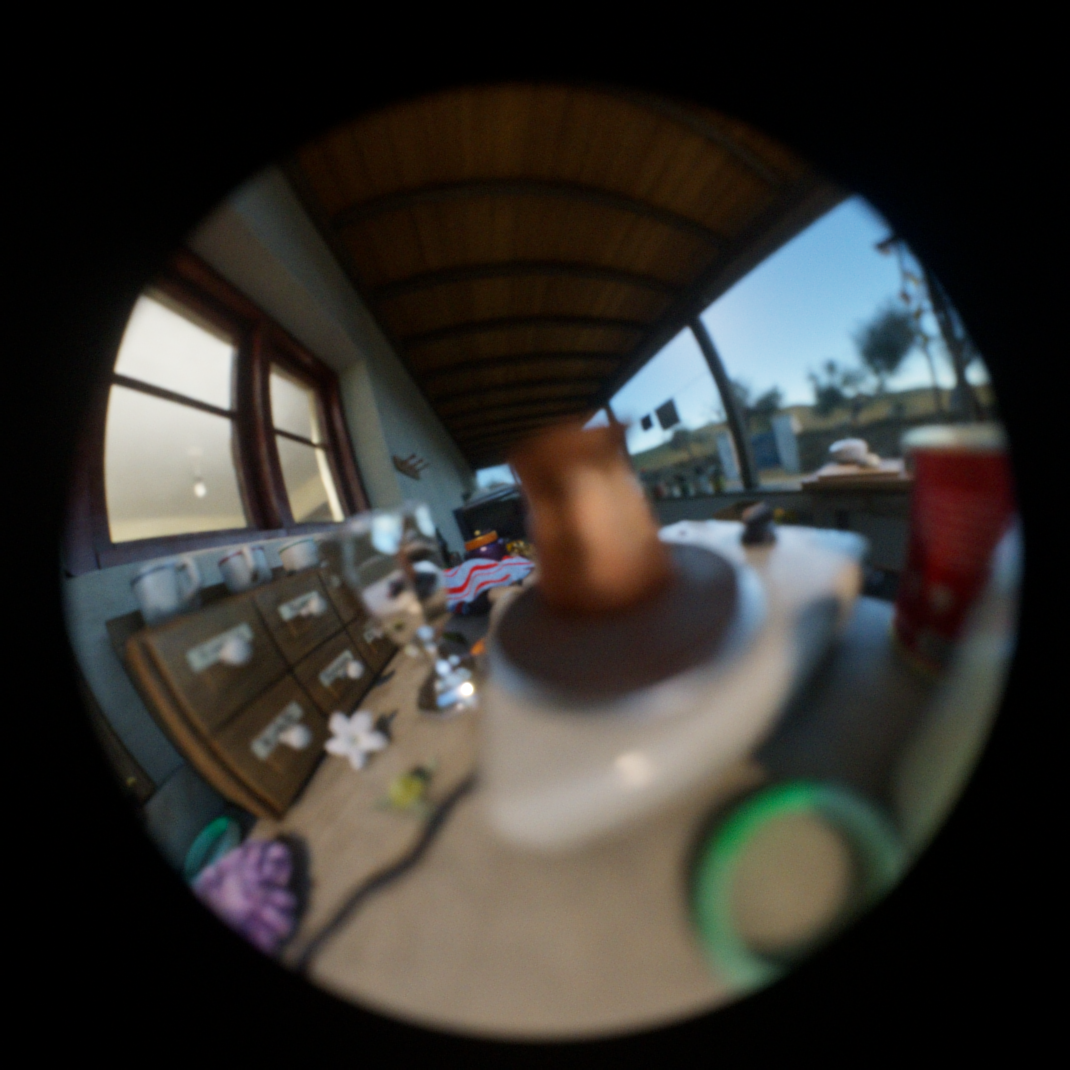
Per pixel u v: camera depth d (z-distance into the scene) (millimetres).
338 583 122
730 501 1636
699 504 2033
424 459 1441
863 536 610
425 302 985
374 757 115
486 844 57
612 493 90
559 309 1355
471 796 83
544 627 108
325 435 690
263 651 103
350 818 64
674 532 204
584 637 89
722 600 72
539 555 111
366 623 135
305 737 90
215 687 52
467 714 148
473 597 380
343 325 506
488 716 77
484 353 1812
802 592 62
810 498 917
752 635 59
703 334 1108
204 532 185
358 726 118
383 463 852
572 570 96
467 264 769
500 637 113
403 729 143
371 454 832
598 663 71
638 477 3118
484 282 954
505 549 584
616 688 63
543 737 60
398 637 138
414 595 136
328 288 356
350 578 114
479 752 112
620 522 90
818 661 51
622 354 2122
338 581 121
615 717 58
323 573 208
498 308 1246
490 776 51
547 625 109
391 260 558
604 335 1761
